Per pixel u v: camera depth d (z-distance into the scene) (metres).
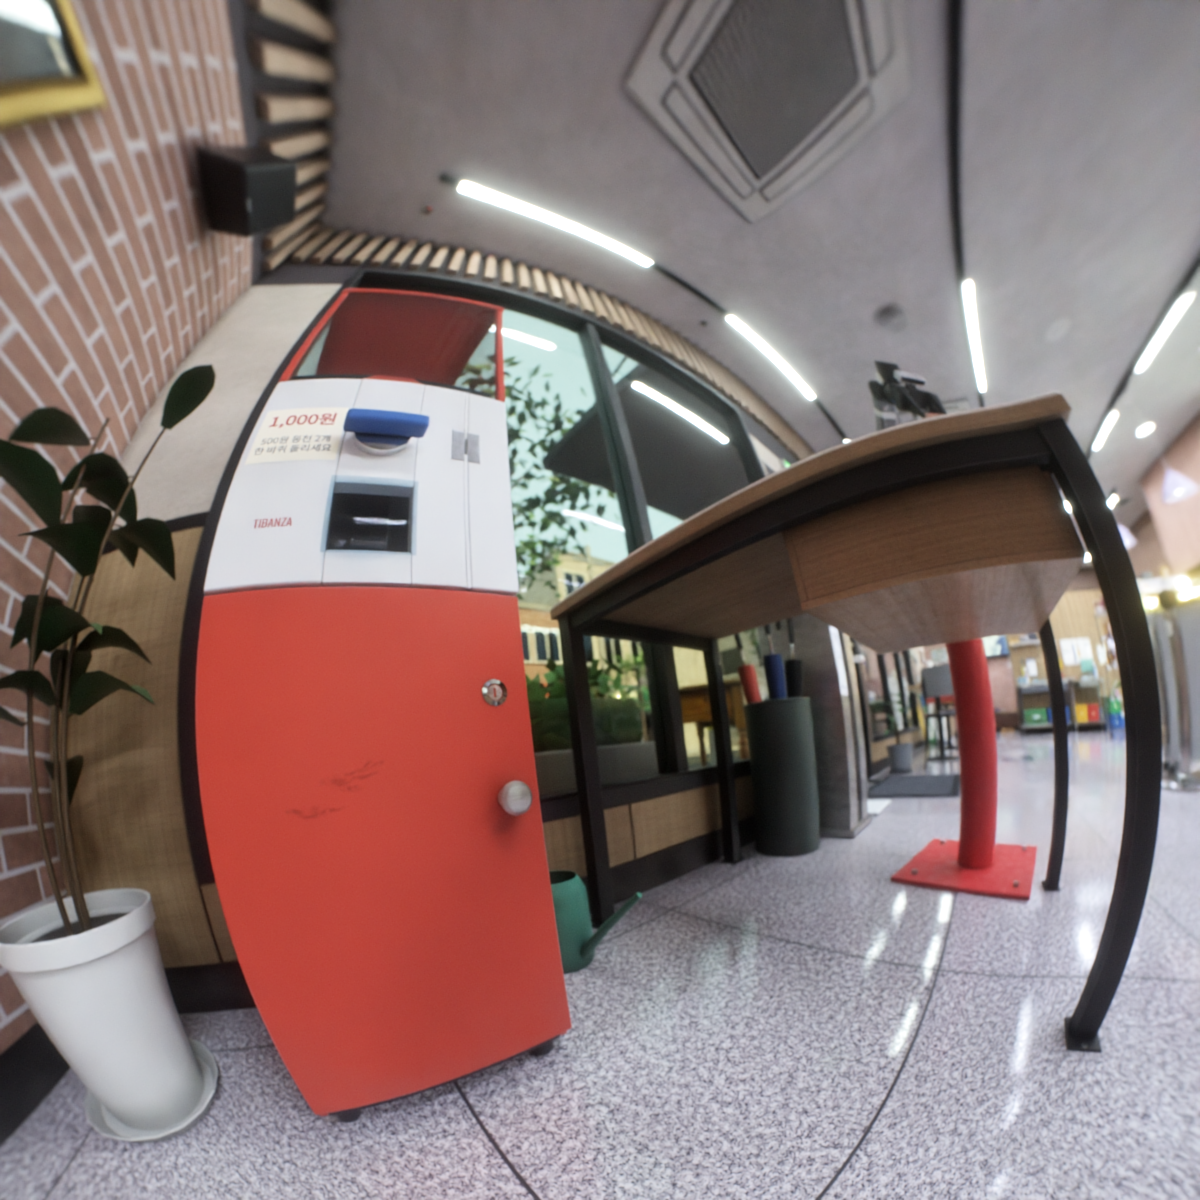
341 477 0.295
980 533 0.228
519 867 0.409
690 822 1.173
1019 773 1.441
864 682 2.480
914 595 0.372
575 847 0.930
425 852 0.353
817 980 0.502
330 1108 0.261
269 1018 0.248
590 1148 0.284
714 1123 0.292
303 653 0.291
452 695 0.373
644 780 1.060
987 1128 0.094
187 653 0.461
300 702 0.290
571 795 0.924
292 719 0.286
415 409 0.332
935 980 0.380
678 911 0.887
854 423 2.089
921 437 0.208
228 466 0.439
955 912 0.526
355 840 0.316
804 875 0.956
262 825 0.268
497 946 0.389
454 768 0.373
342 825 0.310
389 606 0.336
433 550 0.360
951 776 1.840
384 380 0.301
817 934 0.641
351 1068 0.286
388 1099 0.301
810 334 1.167
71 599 0.226
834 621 0.513
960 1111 0.143
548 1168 0.259
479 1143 0.292
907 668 4.444
